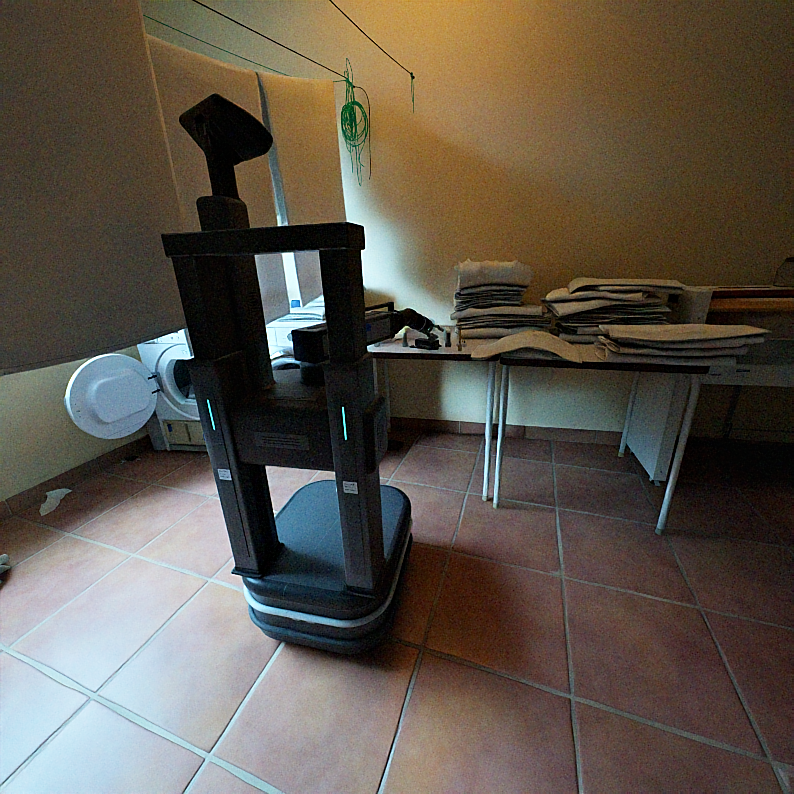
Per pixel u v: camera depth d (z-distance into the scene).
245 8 1.967
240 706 1.001
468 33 1.780
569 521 1.641
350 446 0.849
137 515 1.794
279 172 1.479
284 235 0.729
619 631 1.157
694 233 1.833
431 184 2.039
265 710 0.987
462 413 2.457
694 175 1.757
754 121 1.645
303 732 0.938
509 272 1.732
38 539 1.658
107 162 0.810
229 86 1.237
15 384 1.808
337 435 0.849
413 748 0.899
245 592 1.127
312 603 1.014
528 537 1.557
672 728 0.919
